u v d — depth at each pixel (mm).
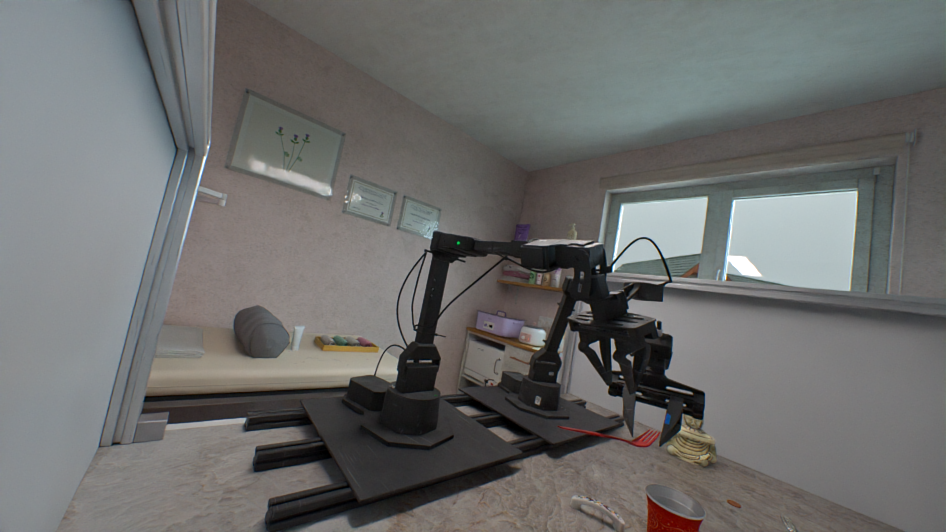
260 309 1503
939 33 1146
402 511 500
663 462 863
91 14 165
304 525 437
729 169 1868
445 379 2660
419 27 1621
